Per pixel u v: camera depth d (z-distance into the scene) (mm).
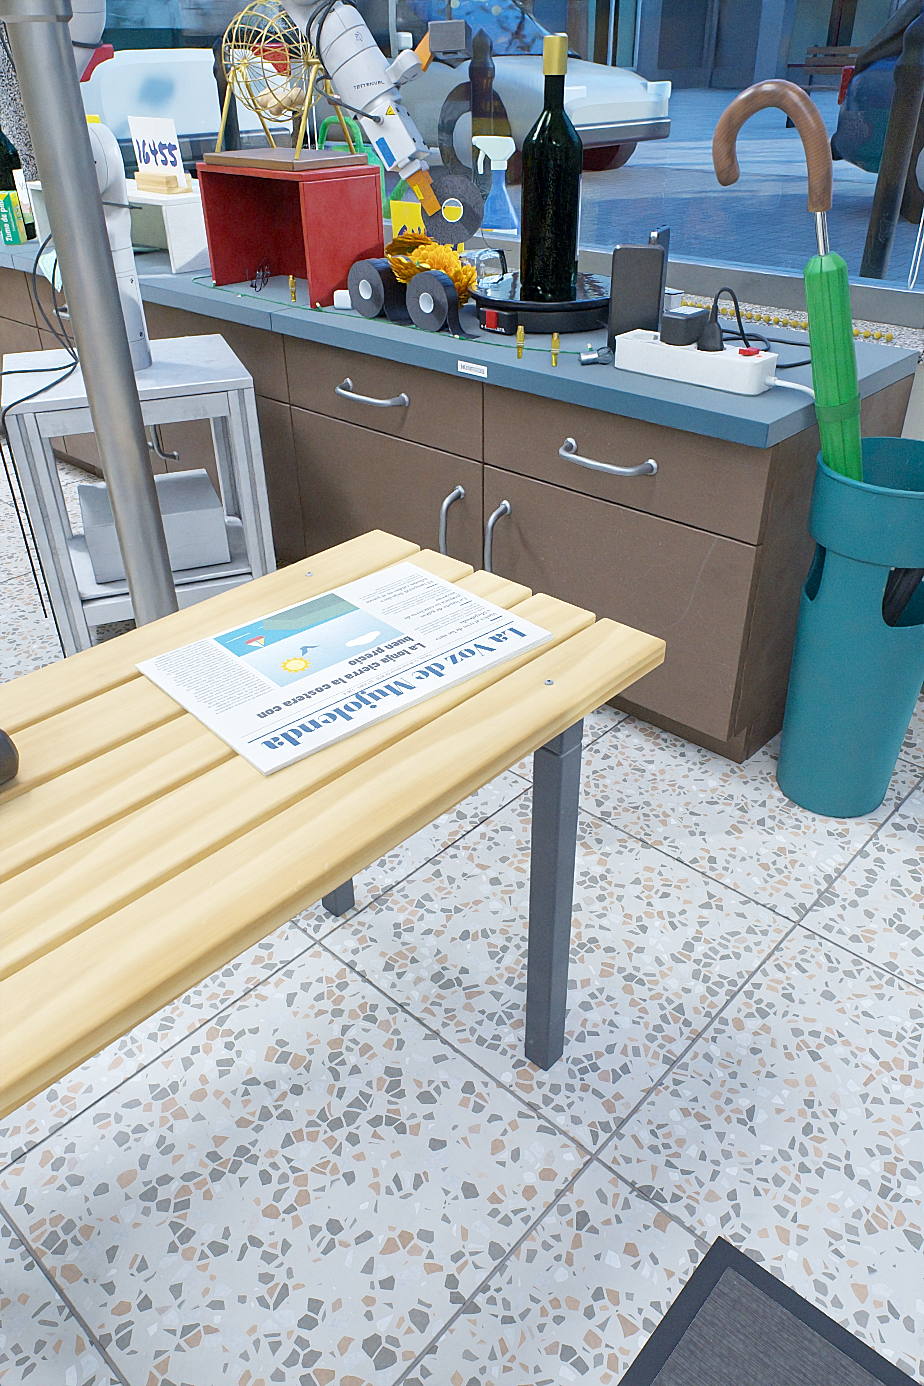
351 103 1266
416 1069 1018
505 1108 979
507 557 1513
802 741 1309
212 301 1725
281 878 609
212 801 673
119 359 999
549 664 818
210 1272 851
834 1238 868
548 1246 865
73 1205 902
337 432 1669
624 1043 1041
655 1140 948
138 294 1509
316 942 1168
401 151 1260
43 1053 504
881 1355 787
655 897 1220
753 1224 879
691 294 1704
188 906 590
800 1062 1019
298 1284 841
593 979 1114
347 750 721
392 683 786
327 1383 778
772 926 1177
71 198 913
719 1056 1026
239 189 1780
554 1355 793
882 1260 852
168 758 715
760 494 1178
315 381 1654
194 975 562
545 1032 981
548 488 1400
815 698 1262
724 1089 994
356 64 1241
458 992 1101
